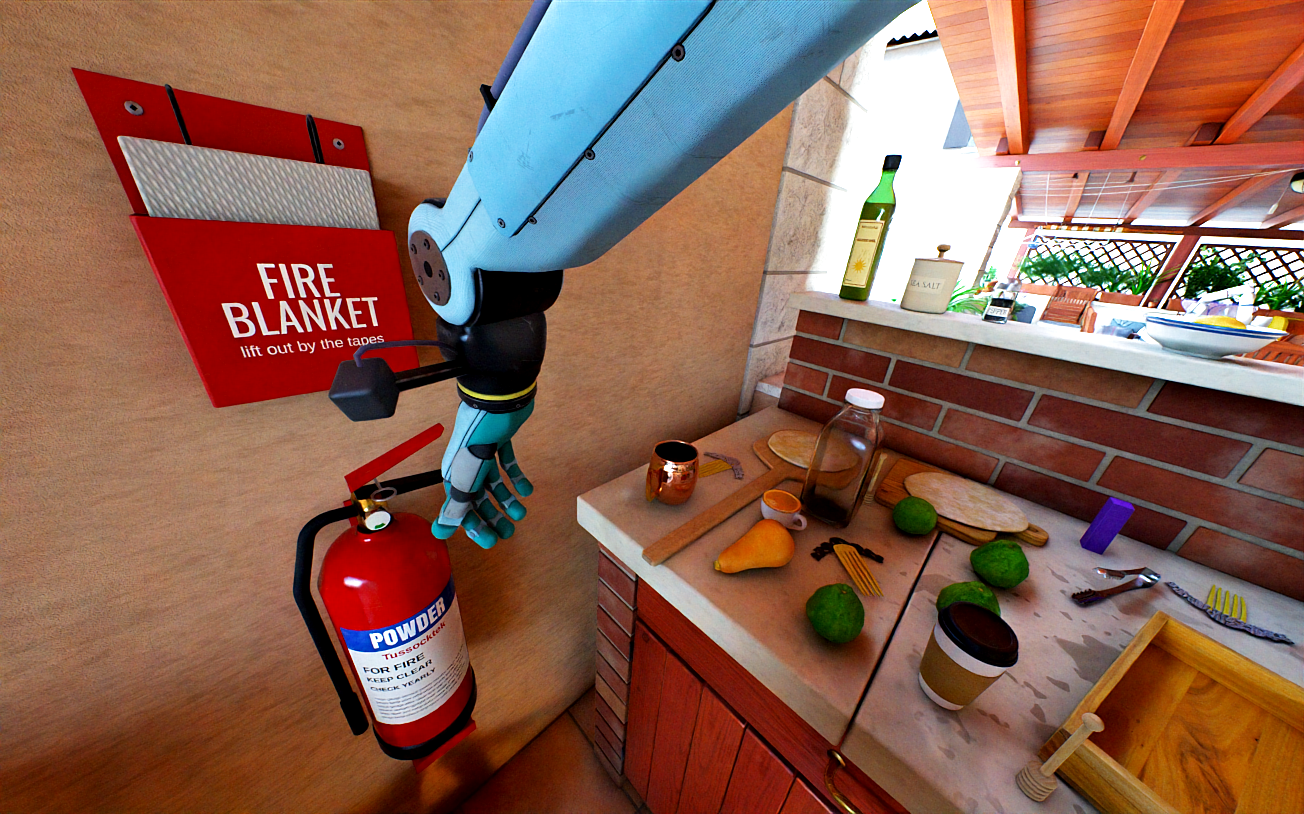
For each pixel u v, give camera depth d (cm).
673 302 89.7
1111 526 65.2
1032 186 498.0
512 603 86.6
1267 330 59.7
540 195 16.3
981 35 241.6
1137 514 70.4
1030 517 75.3
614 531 63.9
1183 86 260.2
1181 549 67.9
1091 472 73.1
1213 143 301.6
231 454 45.1
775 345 132.1
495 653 88.3
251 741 57.6
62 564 39.0
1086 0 204.0
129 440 39.3
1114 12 209.0
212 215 35.0
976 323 75.5
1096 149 341.3
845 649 47.3
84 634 41.8
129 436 39.2
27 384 34.1
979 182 381.0
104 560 40.9
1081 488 74.6
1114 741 39.4
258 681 55.5
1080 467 73.9
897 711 41.3
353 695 54.7
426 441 49.7
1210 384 58.1
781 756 56.5
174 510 43.4
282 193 37.6
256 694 55.9
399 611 48.7
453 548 70.8
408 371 23.0
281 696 58.4
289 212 38.3
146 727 48.3
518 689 98.9
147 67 32.9
